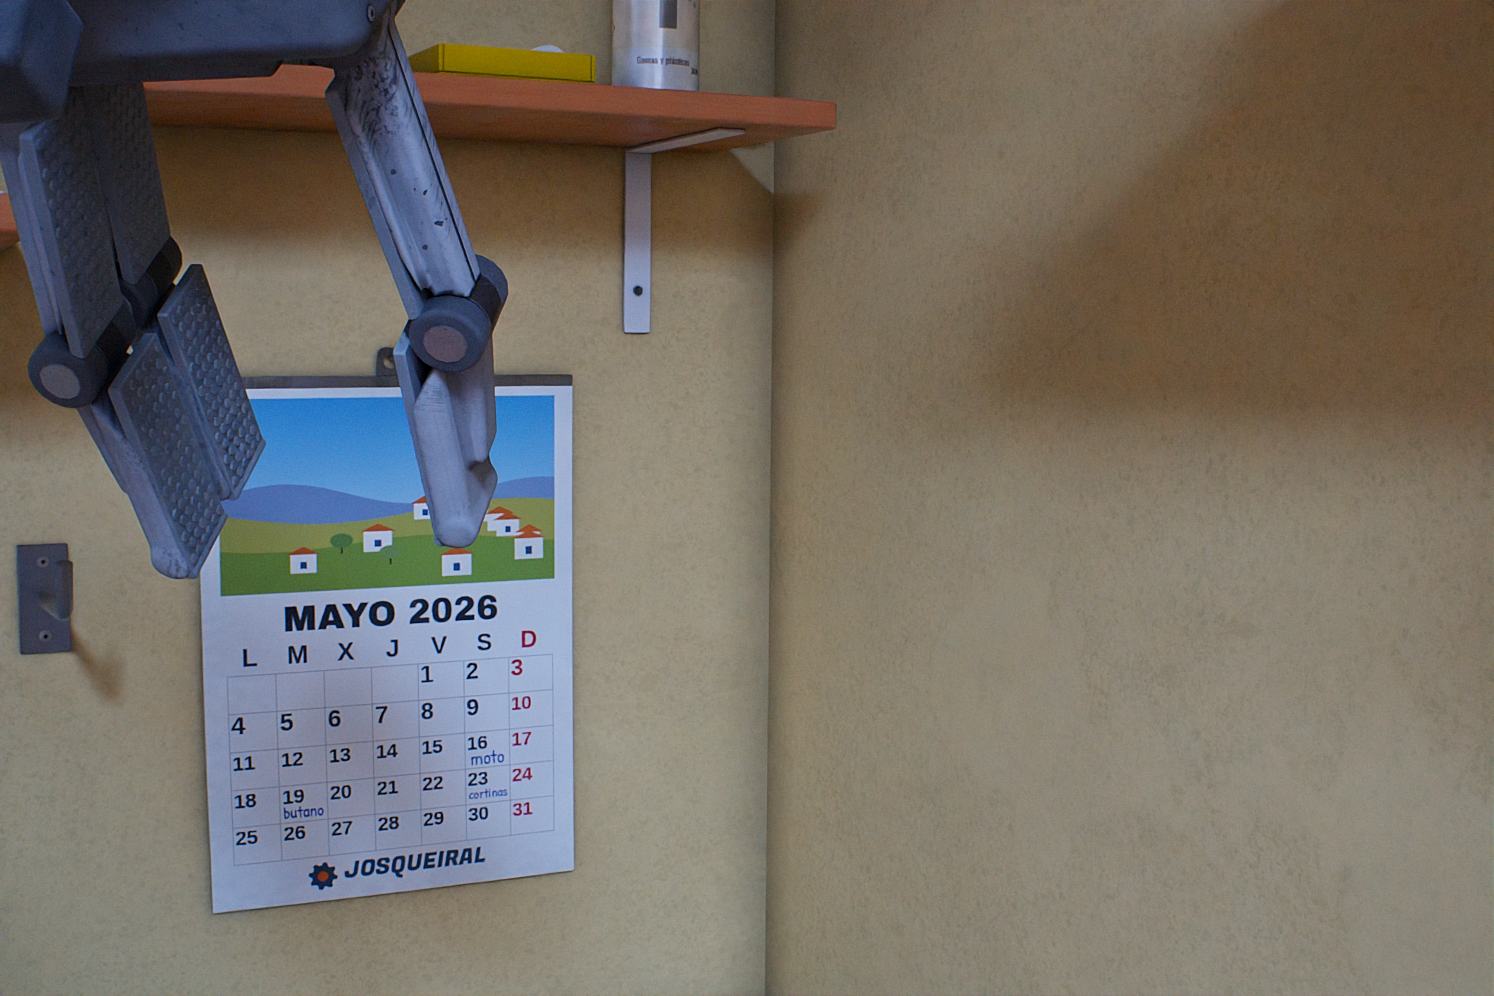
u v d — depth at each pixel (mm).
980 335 1075
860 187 1194
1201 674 905
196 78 386
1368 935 802
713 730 1315
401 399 1179
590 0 1226
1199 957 909
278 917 1170
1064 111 993
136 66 382
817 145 1244
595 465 1255
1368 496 800
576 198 1233
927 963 1145
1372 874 800
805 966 1294
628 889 1292
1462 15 738
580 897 1275
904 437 1155
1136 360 945
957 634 1106
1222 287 883
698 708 1308
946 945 1125
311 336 1153
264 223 1132
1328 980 825
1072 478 998
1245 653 876
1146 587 943
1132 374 949
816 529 1262
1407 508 778
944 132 1102
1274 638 857
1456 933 755
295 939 1177
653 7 1093
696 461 1292
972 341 1083
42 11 315
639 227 1252
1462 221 744
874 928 1205
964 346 1090
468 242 443
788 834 1312
